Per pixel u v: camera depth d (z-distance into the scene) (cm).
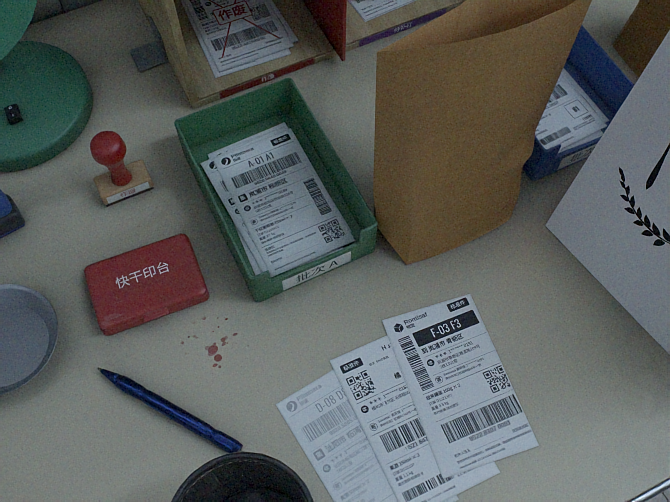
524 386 57.6
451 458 54.9
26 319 59.8
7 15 38.9
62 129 66.5
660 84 49.4
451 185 55.5
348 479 54.2
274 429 56.0
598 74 69.1
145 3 70.8
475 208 60.0
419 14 74.3
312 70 72.3
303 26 73.5
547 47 48.1
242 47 72.0
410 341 59.1
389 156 51.9
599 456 55.1
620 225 57.2
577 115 69.0
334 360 58.4
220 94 70.0
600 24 75.2
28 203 65.2
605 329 59.8
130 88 71.2
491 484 54.2
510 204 62.3
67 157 67.5
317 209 64.2
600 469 54.7
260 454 45.3
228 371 58.1
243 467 47.2
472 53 44.4
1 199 60.3
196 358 58.6
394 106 47.5
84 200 65.4
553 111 69.2
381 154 51.9
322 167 66.5
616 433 55.9
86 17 75.5
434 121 48.8
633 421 56.3
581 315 60.4
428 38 45.8
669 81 48.8
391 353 58.7
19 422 56.2
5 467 54.7
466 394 57.2
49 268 62.3
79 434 55.8
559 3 47.8
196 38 72.7
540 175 65.7
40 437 55.7
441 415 56.4
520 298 61.1
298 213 64.0
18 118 65.4
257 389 57.4
